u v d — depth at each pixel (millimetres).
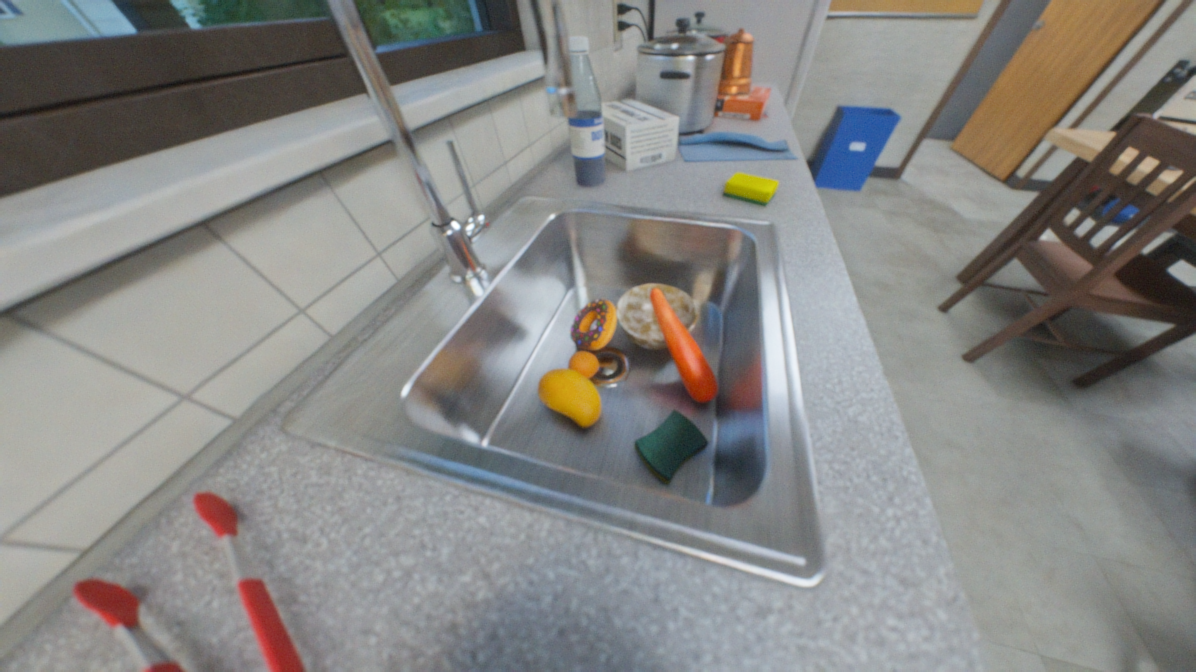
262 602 193
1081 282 1078
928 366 1426
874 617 197
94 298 197
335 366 341
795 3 1209
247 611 185
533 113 641
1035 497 1047
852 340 356
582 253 644
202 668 184
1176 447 1149
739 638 192
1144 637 807
